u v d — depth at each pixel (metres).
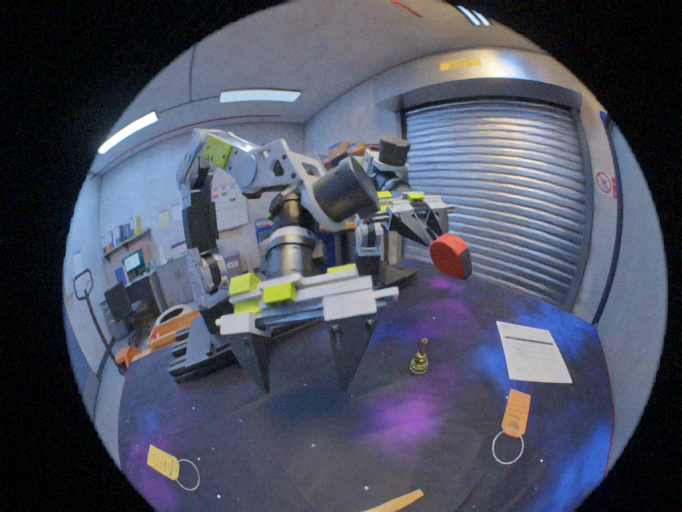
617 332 0.165
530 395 0.230
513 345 0.362
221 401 0.243
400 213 0.279
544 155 0.653
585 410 0.128
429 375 0.323
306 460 0.181
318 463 0.179
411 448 0.199
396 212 0.280
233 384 0.286
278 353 0.379
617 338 0.158
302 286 0.165
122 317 0.867
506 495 0.087
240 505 0.086
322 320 0.487
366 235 0.559
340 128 2.086
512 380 0.275
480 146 1.025
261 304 0.160
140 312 1.665
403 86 0.908
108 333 0.773
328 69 1.065
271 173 0.159
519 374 0.282
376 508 0.118
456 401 0.263
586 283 0.717
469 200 1.306
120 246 1.068
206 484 0.090
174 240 1.971
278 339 0.412
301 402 0.273
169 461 0.083
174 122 0.774
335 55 0.794
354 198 0.166
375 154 0.342
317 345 0.409
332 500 0.129
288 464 0.170
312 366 0.351
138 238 1.376
